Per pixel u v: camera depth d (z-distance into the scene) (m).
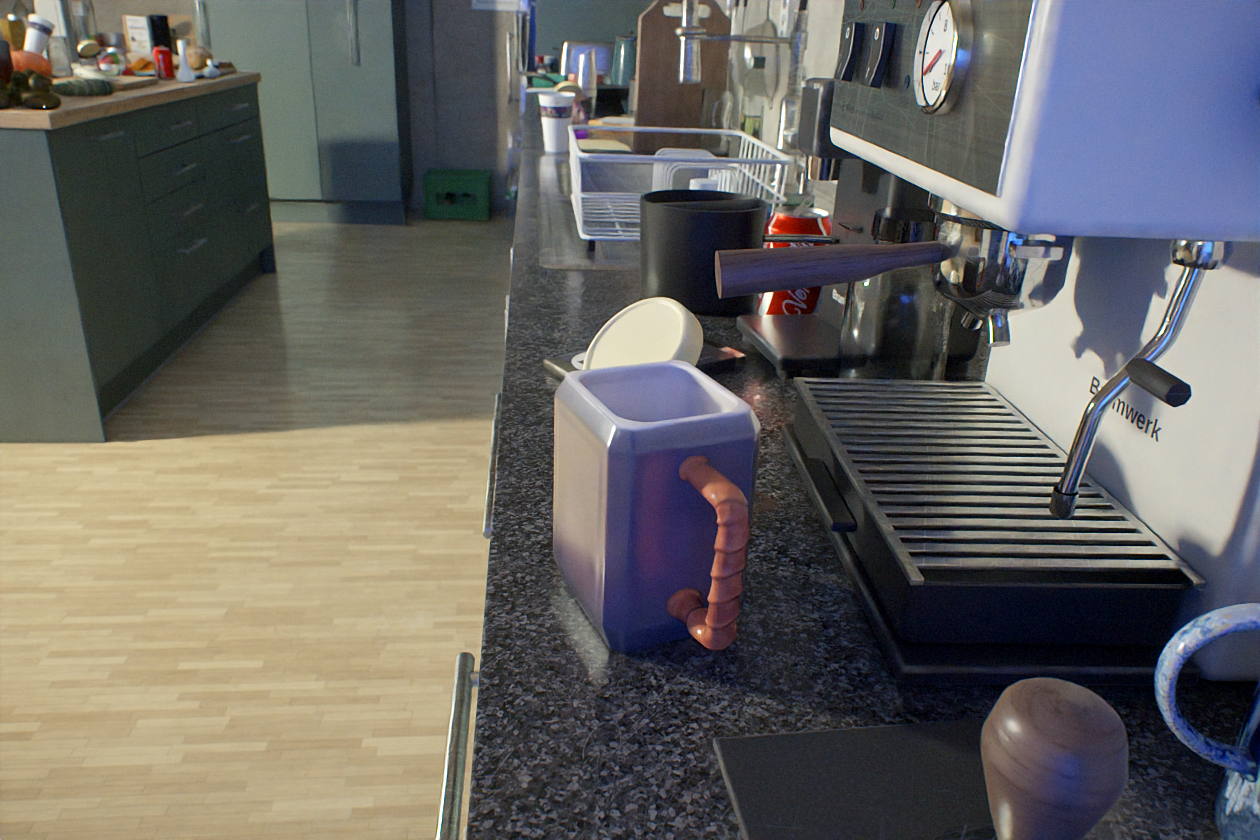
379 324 3.826
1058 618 0.414
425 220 5.791
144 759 1.578
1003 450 0.528
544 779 0.360
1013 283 0.470
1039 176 0.323
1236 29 0.307
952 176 0.376
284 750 1.610
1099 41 0.307
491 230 5.602
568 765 0.367
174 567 2.117
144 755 1.586
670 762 0.371
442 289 4.354
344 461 2.651
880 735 0.384
